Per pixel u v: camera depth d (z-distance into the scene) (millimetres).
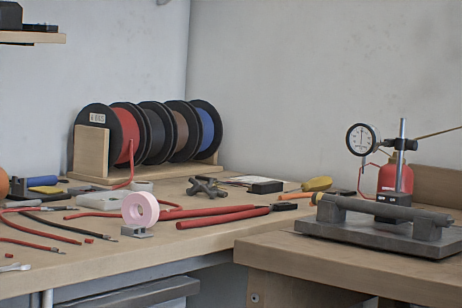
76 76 2421
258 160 2627
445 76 2294
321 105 2502
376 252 1770
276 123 2586
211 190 2220
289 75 2553
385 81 2390
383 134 2402
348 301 2111
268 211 2065
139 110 2407
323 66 2491
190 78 2747
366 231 1802
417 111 2344
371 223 1882
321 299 2018
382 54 2390
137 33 2577
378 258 1722
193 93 2743
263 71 2600
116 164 2436
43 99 2343
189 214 1981
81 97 2443
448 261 1727
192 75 2742
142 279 1757
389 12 2370
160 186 2352
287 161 2573
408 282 1607
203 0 2703
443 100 2301
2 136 2255
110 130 2332
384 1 2376
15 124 2282
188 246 1792
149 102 2493
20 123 2294
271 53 2582
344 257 1716
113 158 2331
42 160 2365
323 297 2023
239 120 2656
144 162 2515
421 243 1722
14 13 1895
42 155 2363
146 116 2398
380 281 1638
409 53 2346
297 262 1735
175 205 2093
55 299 1589
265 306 1845
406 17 2344
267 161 2611
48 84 2350
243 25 2629
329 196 1876
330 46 2475
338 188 2487
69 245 1677
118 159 2365
